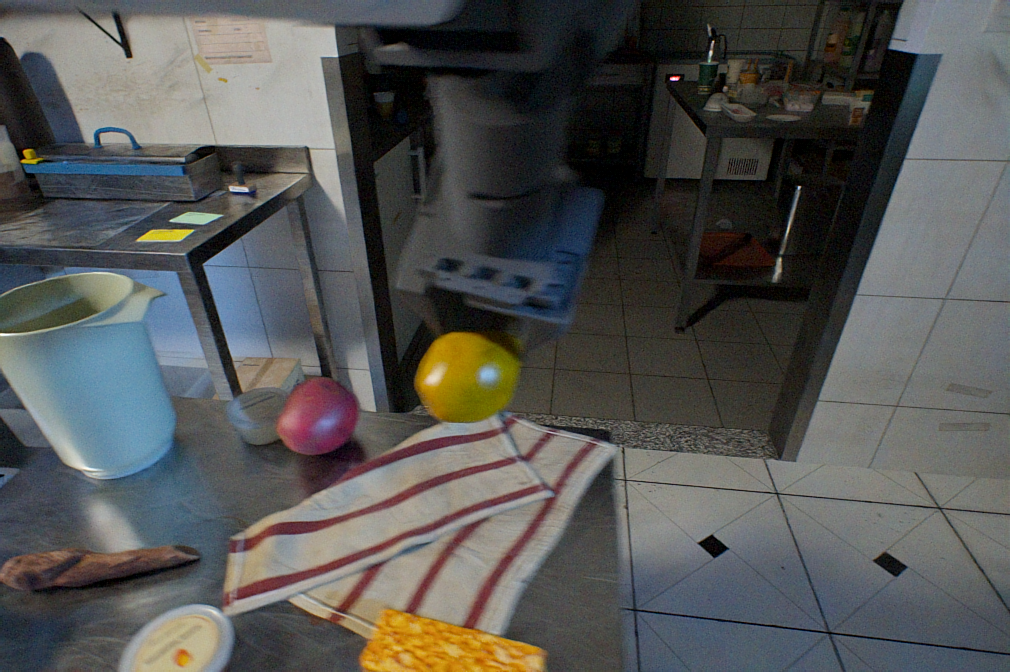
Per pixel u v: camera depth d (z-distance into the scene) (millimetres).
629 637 1358
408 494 536
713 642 1345
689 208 3214
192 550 486
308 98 1451
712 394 2166
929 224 1407
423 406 2127
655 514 1675
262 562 467
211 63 1437
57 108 1557
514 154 237
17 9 1432
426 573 467
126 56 1438
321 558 478
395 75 3202
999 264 1435
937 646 1330
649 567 1522
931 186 1361
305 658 410
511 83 223
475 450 589
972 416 1673
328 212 1611
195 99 1492
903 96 1273
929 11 1199
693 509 1689
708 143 2141
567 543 492
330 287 1742
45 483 562
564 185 334
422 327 2634
